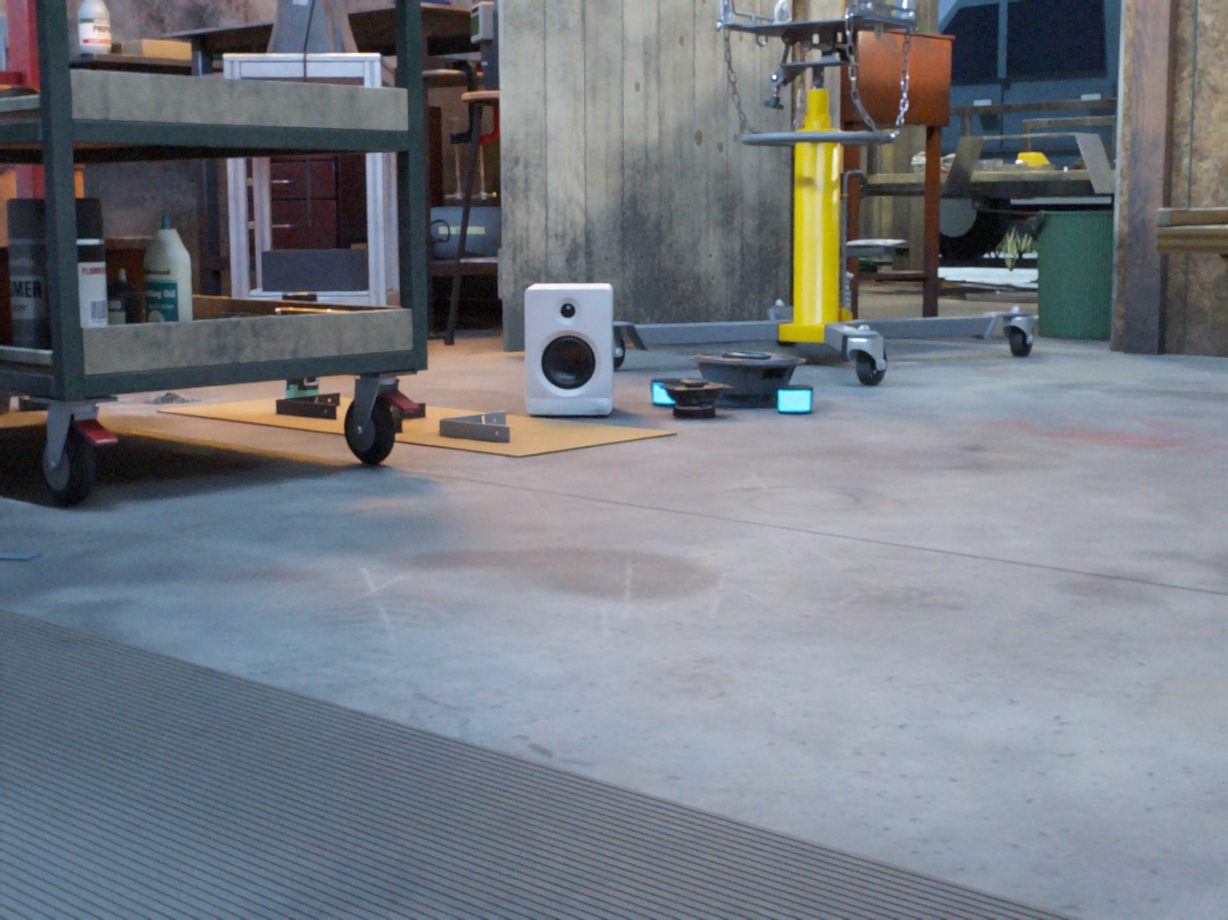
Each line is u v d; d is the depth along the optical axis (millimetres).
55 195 2037
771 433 2825
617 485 2301
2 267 2283
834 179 3958
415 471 2435
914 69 5322
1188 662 1394
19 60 3476
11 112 2088
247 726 1222
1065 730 1214
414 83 2399
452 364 4114
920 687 1325
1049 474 2377
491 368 4005
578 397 3034
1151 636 1479
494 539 1929
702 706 1277
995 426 2900
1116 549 1854
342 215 5282
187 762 1144
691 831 1014
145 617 1566
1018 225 6631
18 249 2199
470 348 4570
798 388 3062
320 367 2330
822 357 4254
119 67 5920
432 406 3236
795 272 4012
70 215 2053
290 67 4353
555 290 3009
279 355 2281
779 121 4876
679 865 960
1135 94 4221
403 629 1517
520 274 4275
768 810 1056
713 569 1762
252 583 1707
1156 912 901
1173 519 2030
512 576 1734
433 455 2591
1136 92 4218
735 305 4823
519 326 4289
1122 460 2504
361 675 1367
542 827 1019
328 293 4452
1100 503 2142
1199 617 1546
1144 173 4226
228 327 2222
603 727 1227
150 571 1765
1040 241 4883
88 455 2134
